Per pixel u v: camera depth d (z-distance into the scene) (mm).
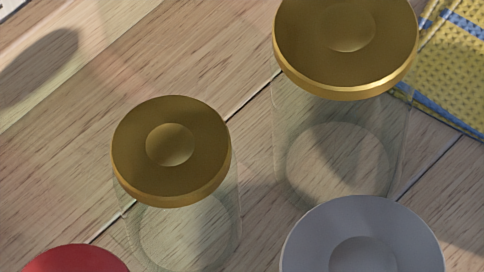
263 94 785
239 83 791
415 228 565
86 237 733
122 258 725
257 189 747
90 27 779
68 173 758
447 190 742
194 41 811
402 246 560
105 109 783
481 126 758
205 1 829
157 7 828
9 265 725
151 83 793
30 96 774
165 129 652
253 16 820
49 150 768
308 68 617
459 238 724
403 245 561
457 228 728
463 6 810
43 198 749
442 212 734
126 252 727
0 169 761
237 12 823
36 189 753
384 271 552
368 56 620
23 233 736
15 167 762
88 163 762
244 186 749
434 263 555
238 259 722
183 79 794
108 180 754
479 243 722
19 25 735
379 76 613
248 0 828
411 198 740
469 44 793
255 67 797
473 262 715
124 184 638
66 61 781
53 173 758
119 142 650
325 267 556
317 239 564
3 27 734
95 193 750
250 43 808
